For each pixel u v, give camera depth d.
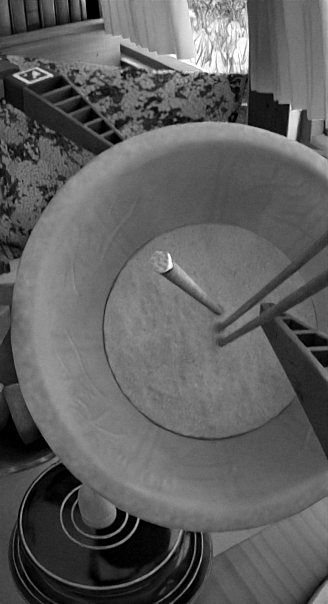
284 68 0.516
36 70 0.294
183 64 0.851
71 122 0.258
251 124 0.662
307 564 0.295
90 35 0.899
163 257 0.063
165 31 0.725
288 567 0.297
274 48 0.511
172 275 0.069
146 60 0.909
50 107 0.266
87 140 0.255
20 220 0.896
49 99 0.276
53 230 0.166
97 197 0.172
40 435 0.370
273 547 0.313
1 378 0.423
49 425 0.153
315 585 0.277
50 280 0.166
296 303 0.093
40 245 0.165
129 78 0.697
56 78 0.289
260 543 0.318
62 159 0.792
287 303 0.096
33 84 0.281
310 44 0.452
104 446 0.160
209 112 0.671
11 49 0.854
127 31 0.829
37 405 0.155
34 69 0.295
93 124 0.257
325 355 0.113
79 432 0.155
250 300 0.152
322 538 0.310
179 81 0.676
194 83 0.666
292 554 0.305
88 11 0.962
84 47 0.909
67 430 0.153
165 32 0.726
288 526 0.324
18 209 0.882
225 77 0.651
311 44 0.452
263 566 0.302
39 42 0.868
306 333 0.125
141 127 0.700
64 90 0.280
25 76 0.288
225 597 0.287
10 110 0.795
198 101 0.667
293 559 0.301
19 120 0.792
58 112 0.263
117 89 0.704
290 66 0.498
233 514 0.147
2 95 0.297
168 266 0.063
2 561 0.321
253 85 0.573
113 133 0.252
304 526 0.322
